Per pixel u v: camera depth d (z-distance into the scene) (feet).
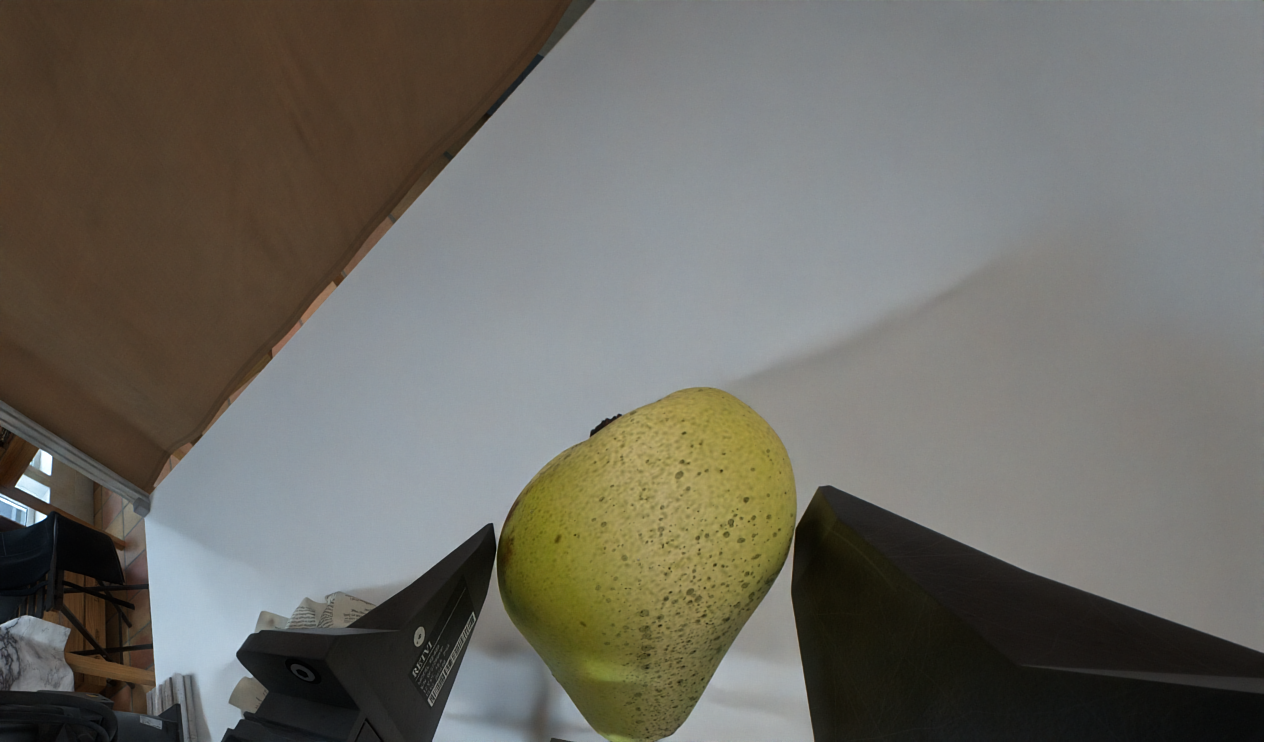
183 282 1.352
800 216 0.689
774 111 0.747
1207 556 0.422
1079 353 0.495
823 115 0.701
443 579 0.312
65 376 1.509
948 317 0.564
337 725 0.255
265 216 1.258
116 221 1.192
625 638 0.290
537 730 0.750
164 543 1.747
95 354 1.430
